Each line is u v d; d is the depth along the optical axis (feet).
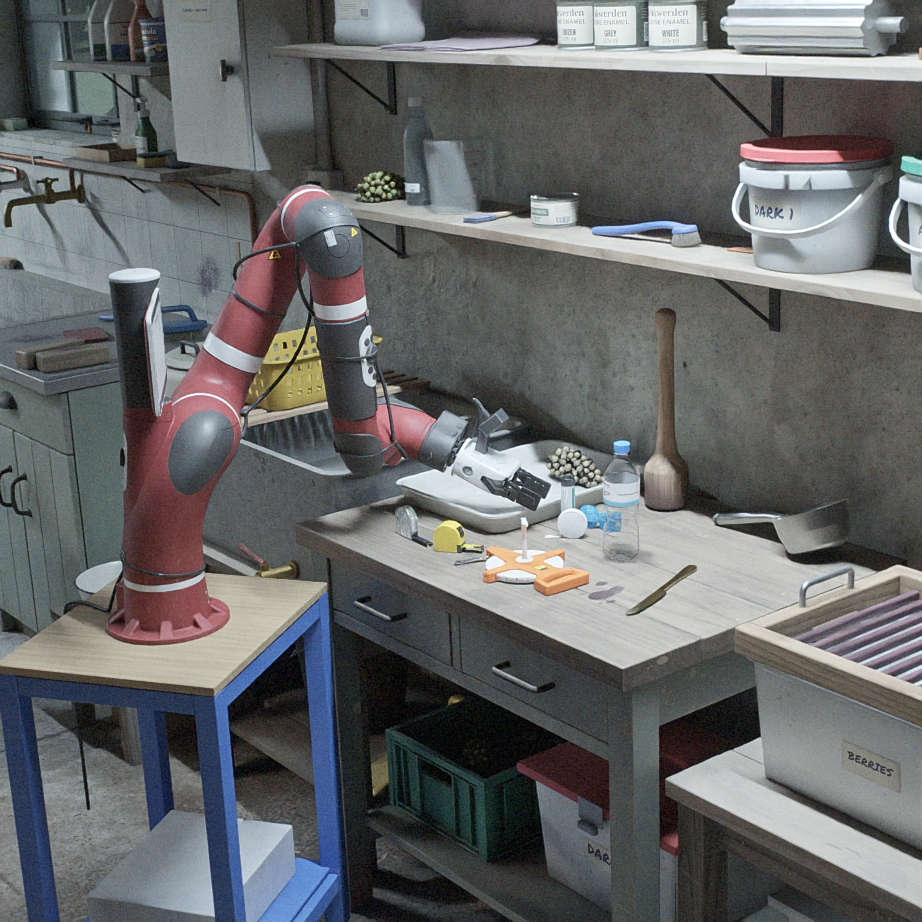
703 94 9.627
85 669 8.850
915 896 7.104
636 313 10.471
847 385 9.229
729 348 9.890
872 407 9.121
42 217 17.353
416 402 12.290
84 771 10.129
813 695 7.715
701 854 8.204
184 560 9.154
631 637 8.235
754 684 8.619
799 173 8.203
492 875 9.892
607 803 9.159
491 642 8.879
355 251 8.986
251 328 9.495
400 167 12.153
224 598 9.753
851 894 7.575
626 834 8.273
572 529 9.626
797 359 9.482
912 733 7.282
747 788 8.071
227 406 9.270
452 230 10.499
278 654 9.323
